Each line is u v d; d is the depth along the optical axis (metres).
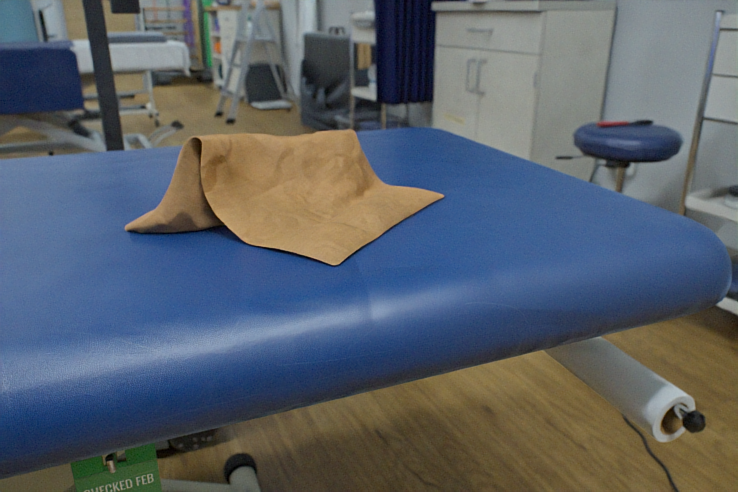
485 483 1.196
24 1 4.492
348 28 4.546
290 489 1.183
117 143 1.295
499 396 1.463
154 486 0.486
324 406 1.429
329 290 0.462
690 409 0.688
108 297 0.448
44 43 3.323
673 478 1.206
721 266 0.570
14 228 0.585
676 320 1.815
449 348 0.469
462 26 2.627
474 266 0.505
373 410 1.414
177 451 1.285
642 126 1.942
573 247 0.543
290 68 5.865
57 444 0.377
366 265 0.503
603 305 0.520
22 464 0.375
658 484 1.191
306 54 4.642
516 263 0.513
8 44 3.158
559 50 2.269
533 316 0.494
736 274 1.718
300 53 5.552
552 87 2.310
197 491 1.040
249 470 1.159
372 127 3.520
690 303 0.562
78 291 0.457
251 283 0.470
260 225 0.561
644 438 1.309
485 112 2.577
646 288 0.536
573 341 0.536
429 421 1.376
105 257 0.516
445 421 1.375
